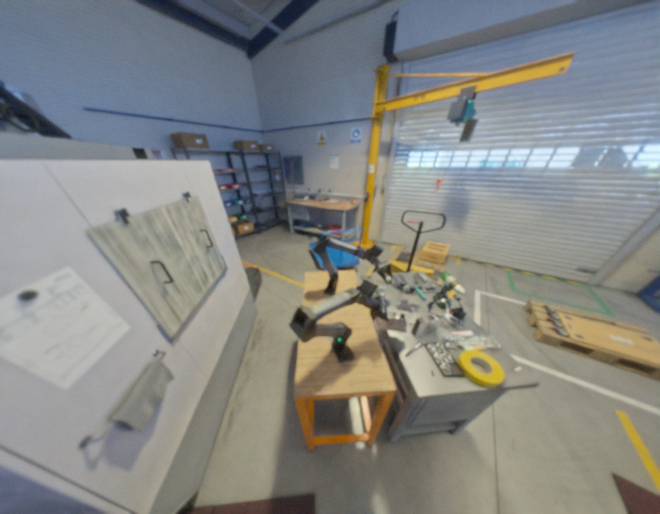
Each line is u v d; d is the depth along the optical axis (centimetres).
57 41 217.9
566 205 243.5
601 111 199.2
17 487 43.3
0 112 94.4
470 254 330.1
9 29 195.8
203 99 340.4
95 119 255.1
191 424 93.6
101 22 236.4
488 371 80.4
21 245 42.7
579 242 253.4
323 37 300.0
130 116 278.6
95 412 54.5
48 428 45.0
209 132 363.2
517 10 179.2
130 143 286.9
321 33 299.0
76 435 50.0
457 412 93.3
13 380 40.4
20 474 40.7
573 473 106.7
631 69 180.6
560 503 97.5
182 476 86.1
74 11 220.5
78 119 244.6
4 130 100.5
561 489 101.6
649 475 105.8
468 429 124.6
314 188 445.3
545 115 219.3
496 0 182.6
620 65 182.4
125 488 61.2
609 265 246.8
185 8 281.7
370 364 83.5
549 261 279.0
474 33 202.1
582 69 194.2
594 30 181.5
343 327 83.0
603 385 147.9
